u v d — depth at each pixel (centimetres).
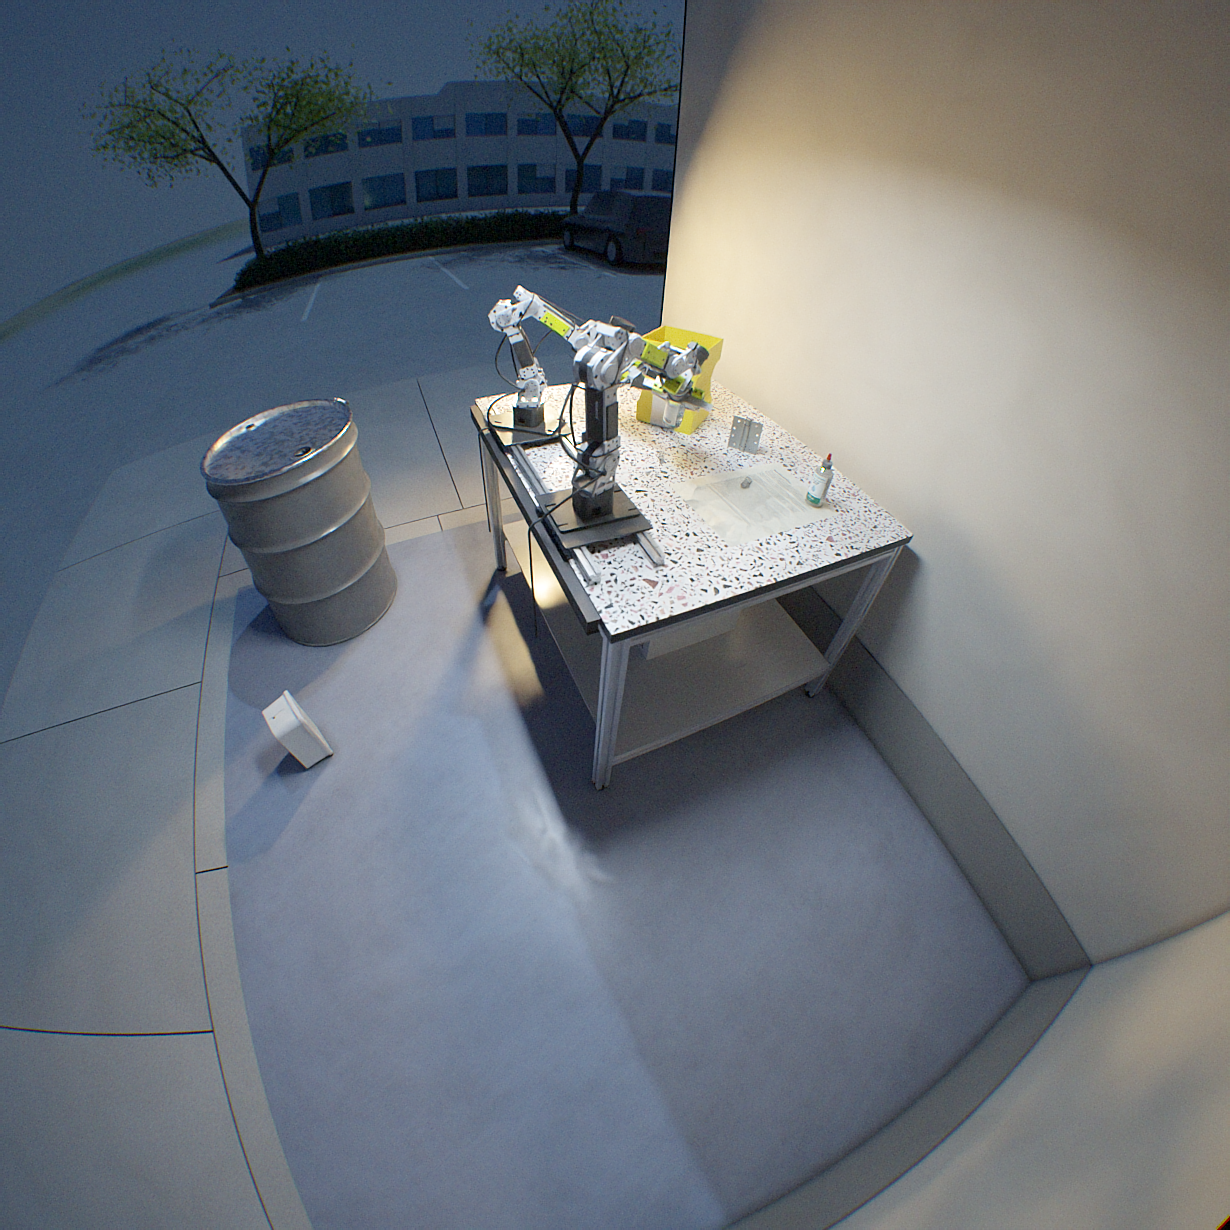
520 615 220.3
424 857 146.2
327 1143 77.4
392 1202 67.5
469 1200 71.6
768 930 131.8
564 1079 100.9
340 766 166.0
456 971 121.7
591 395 104.1
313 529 166.5
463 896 138.4
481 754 173.8
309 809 153.1
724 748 178.1
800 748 177.7
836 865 145.5
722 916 135.8
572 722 184.6
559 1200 73.8
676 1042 108.8
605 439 109.2
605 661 116.2
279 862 138.2
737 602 114.8
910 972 116.4
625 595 111.0
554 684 196.0
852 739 179.8
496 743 177.2
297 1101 84.9
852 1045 102.7
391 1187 71.1
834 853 148.5
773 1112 91.0
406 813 156.2
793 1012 112.7
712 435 165.2
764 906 137.4
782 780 168.7
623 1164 82.4
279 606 187.3
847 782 167.1
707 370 152.0
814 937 129.0
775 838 153.6
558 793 164.9
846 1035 105.3
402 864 143.8
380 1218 62.8
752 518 132.7
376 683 192.2
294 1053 95.6
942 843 147.0
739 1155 82.3
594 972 124.0
